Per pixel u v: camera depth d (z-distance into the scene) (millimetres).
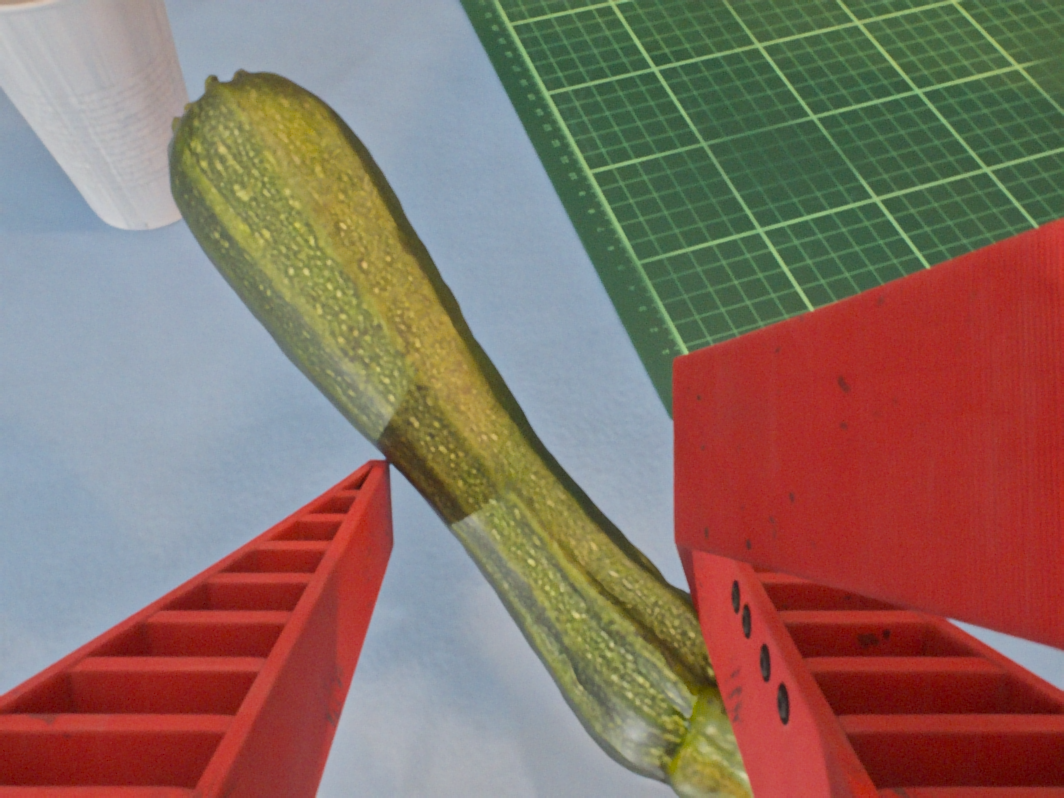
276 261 163
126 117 295
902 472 60
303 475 285
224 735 92
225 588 125
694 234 337
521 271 331
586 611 159
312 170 164
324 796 235
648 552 272
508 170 359
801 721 96
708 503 86
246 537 274
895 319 61
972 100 378
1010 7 413
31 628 259
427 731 244
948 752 92
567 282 328
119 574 267
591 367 308
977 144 364
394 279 166
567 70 388
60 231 341
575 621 160
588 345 313
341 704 133
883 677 102
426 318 167
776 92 381
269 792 97
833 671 102
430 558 270
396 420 165
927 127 369
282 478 285
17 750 92
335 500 158
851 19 408
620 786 236
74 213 346
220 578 126
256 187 162
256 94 167
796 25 405
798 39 400
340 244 163
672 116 373
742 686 124
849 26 405
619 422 296
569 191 349
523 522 164
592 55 394
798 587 125
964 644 108
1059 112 374
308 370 171
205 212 167
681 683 149
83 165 309
